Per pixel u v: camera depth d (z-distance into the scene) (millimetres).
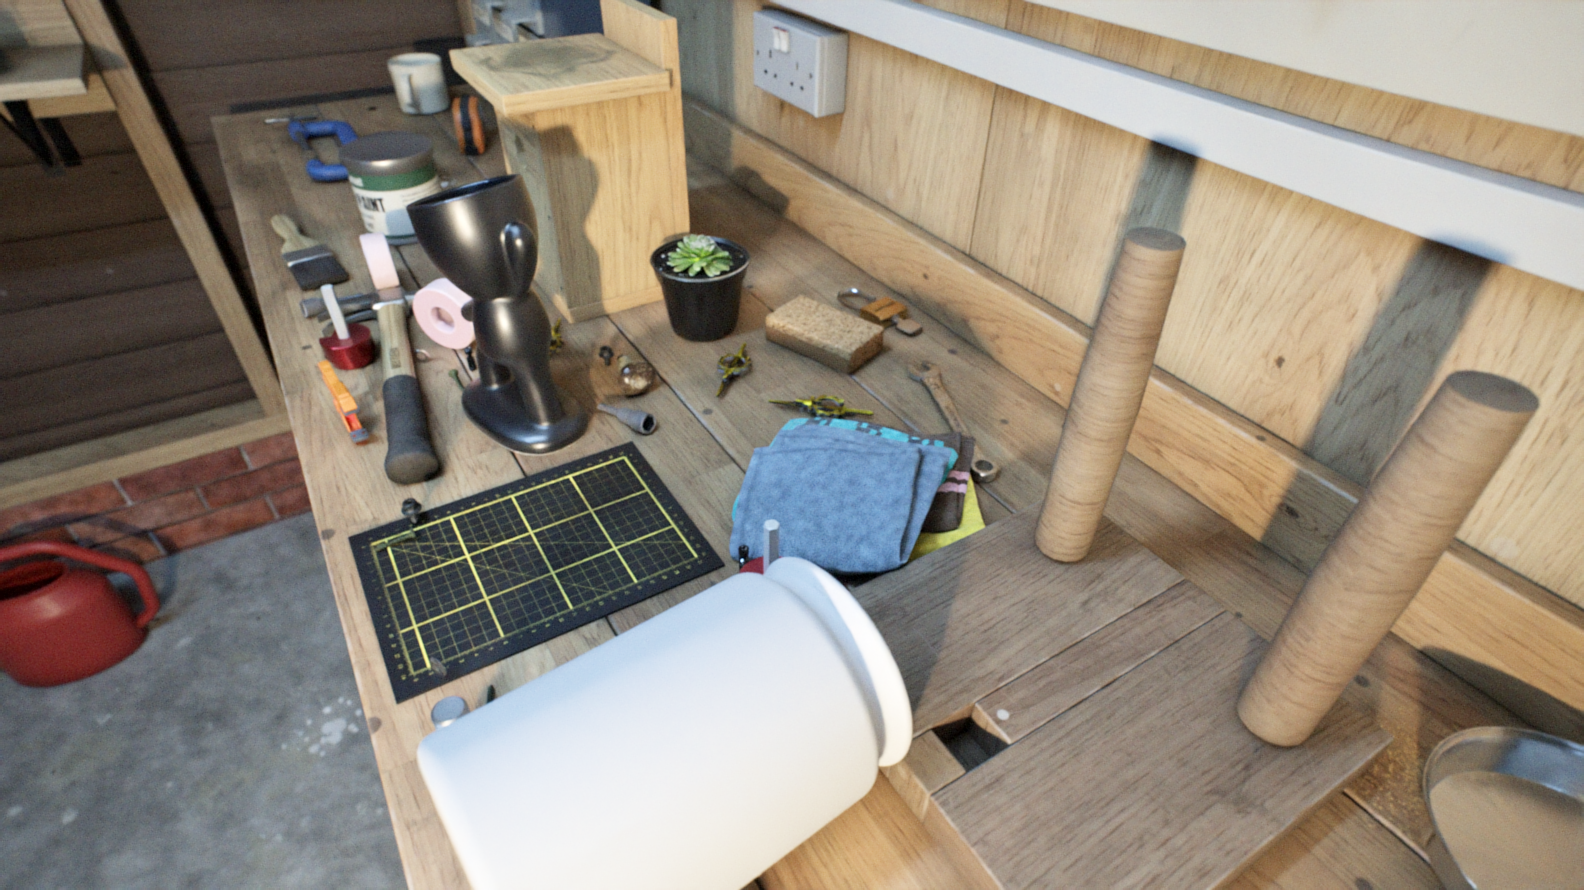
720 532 666
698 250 850
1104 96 651
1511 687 539
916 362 862
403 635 579
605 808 351
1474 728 488
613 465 725
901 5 813
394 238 1055
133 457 1711
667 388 821
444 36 1679
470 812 339
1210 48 565
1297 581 632
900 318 923
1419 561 383
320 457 732
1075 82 669
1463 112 483
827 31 934
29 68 1209
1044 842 439
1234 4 541
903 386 828
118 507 1755
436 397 804
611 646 421
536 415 735
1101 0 621
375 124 1422
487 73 788
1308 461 617
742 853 381
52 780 1452
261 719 1544
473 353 866
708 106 1262
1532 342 490
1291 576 636
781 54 985
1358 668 438
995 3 743
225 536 1911
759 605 428
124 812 1408
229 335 1677
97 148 1499
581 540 654
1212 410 666
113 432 1759
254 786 1443
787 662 405
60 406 1687
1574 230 440
